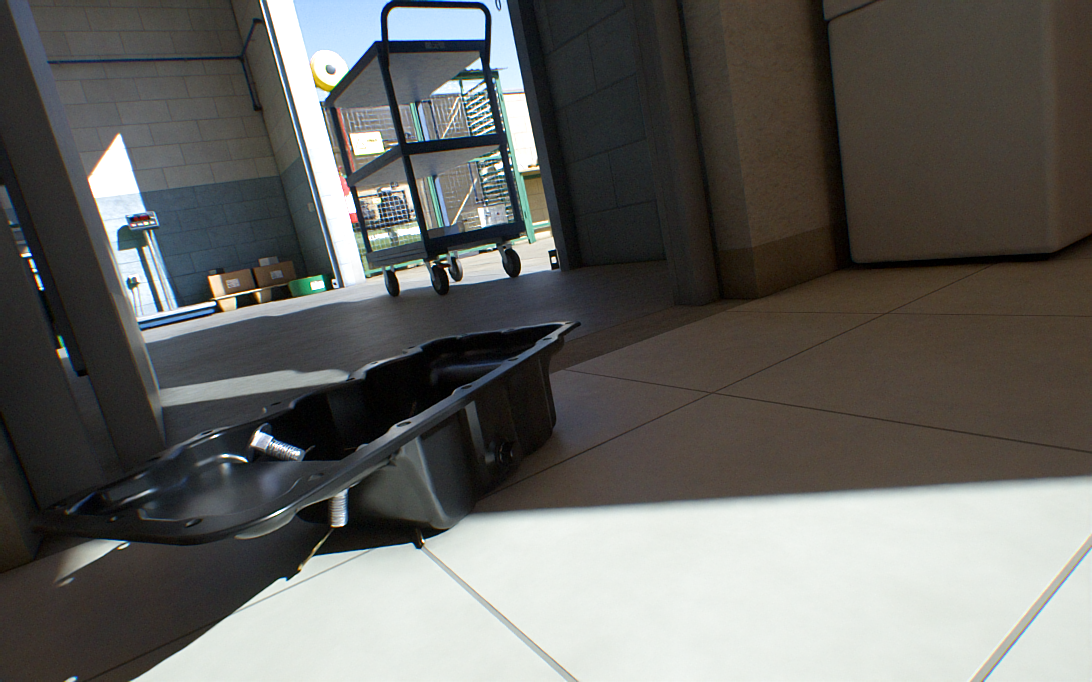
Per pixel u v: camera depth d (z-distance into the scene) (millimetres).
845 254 1204
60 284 673
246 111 6093
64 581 487
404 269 7197
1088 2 892
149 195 5691
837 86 1076
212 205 5979
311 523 501
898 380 555
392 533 454
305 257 6384
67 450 616
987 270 928
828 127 1148
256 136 6156
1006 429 424
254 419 492
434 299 2366
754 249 1053
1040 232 897
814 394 562
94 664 362
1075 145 897
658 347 861
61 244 672
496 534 421
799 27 1083
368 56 2288
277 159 6196
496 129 2512
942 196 989
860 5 1011
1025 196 900
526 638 308
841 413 507
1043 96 852
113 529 309
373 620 350
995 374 524
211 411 1054
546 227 8367
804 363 658
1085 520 313
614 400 663
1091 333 575
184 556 488
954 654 247
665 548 363
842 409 515
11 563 532
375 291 3783
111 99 5490
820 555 327
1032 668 234
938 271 993
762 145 1048
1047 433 407
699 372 702
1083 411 427
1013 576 284
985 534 317
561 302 1537
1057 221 883
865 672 247
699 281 1103
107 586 462
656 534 380
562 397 713
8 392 588
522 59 2313
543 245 5843
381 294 3358
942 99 951
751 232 1046
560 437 583
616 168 2156
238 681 320
